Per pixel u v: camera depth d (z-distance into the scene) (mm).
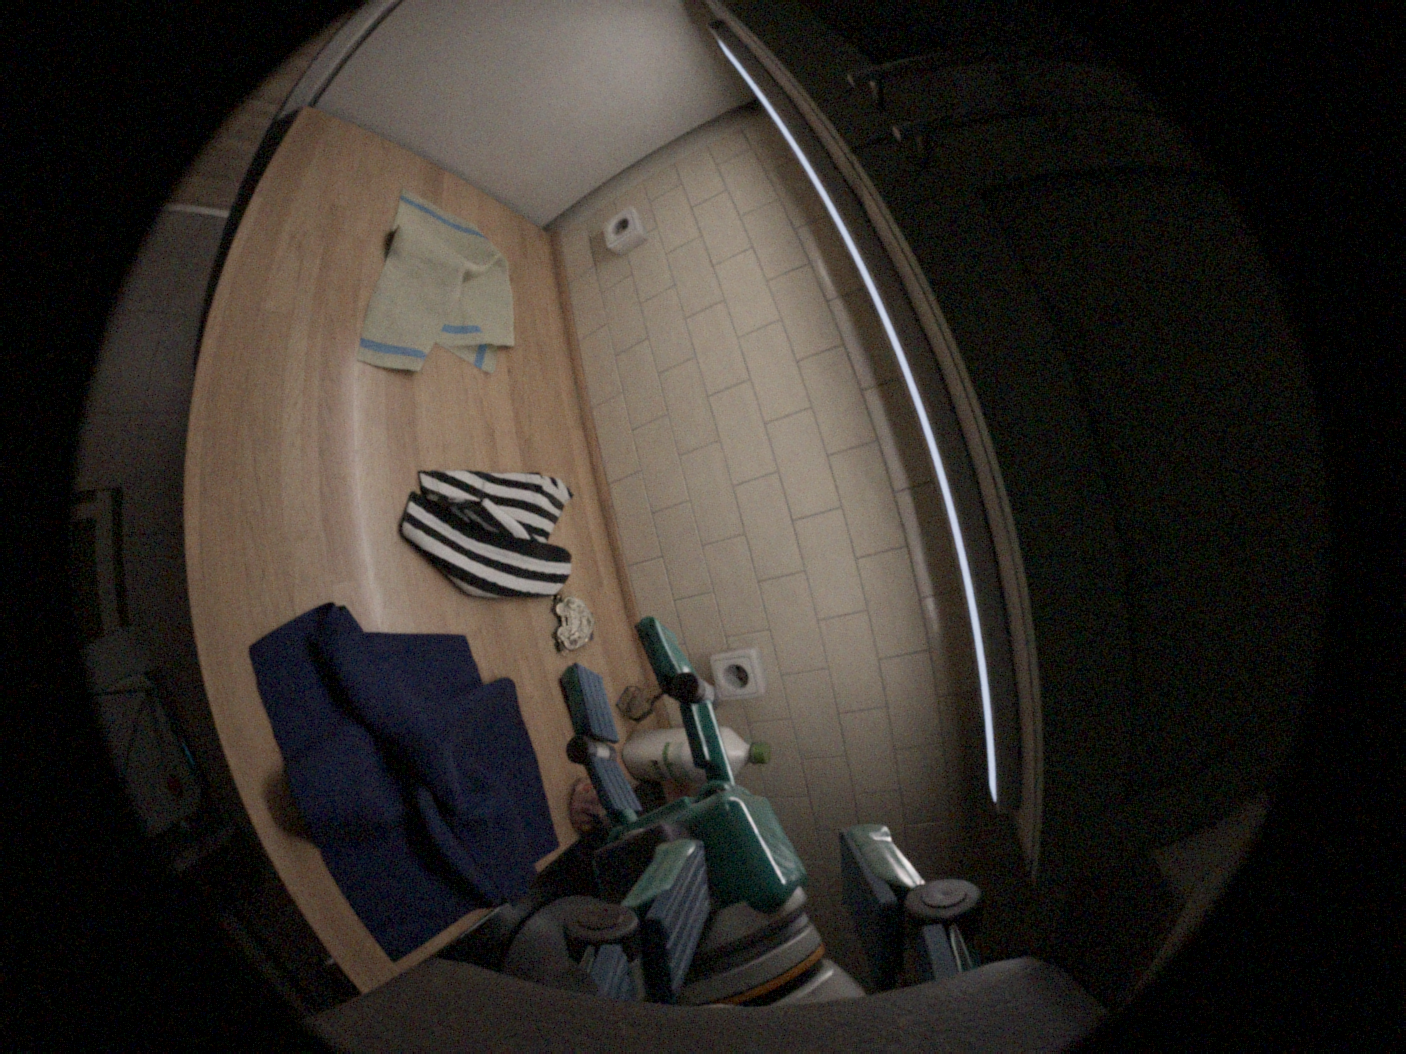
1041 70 138
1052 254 187
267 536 258
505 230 637
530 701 491
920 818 524
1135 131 113
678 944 65
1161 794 155
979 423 228
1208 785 132
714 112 557
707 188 614
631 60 412
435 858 303
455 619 430
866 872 70
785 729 615
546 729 498
